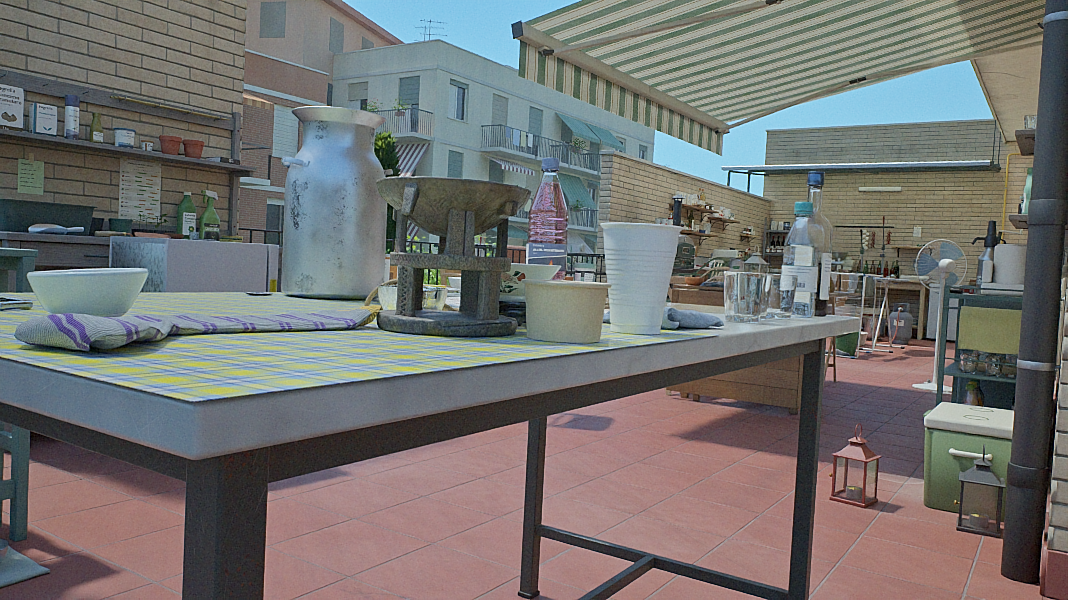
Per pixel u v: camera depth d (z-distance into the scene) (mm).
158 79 3987
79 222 3392
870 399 5638
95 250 3312
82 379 441
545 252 1458
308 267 1245
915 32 5229
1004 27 5383
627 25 4565
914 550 2498
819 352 1595
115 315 753
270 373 477
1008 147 11703
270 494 2723
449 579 2081
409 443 598
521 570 1998
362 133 1283
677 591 2081
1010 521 2296
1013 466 2290
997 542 2619
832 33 5045
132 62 3872
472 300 872
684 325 1033
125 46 3838
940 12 4935
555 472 3208
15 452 2178
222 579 463
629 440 3878
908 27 5118
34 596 1856
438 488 2899
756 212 13076
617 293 905
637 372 784
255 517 480
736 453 3718
